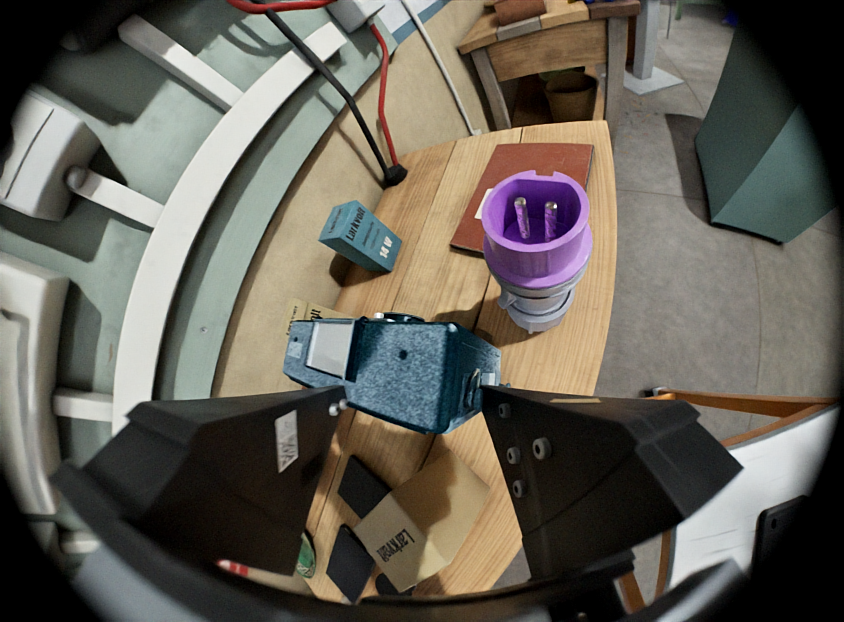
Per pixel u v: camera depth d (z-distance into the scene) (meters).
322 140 0.304
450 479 0.160
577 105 0.570
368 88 0.332
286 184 0.267
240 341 0.279
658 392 0.439
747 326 0.311
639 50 0.519
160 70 0.090
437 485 0.146
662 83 0.571
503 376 0.205
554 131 0.244
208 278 0.215
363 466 0.254
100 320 0.116
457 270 0.275
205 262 0.209
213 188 0.177
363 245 0.285
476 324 0.240
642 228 0.639
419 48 0.387
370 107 0.352
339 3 0.177
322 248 0.365
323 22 0.196
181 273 0.184
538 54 0.428
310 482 0.063
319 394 0.081
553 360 0.182
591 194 0.197
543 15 0.297
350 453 0.281
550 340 0.189
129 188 0.118
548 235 0.089
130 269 0.138
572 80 0.580
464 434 0.208
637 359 0.563
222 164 0.175
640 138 0.676
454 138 0.615
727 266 0.390
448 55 0.481
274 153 0.238
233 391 0.277
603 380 0.618
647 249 0.615
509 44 0.434
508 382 0.201
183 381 0.202
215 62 0.130
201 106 0.145
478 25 0.487
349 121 0.329
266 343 0.315
